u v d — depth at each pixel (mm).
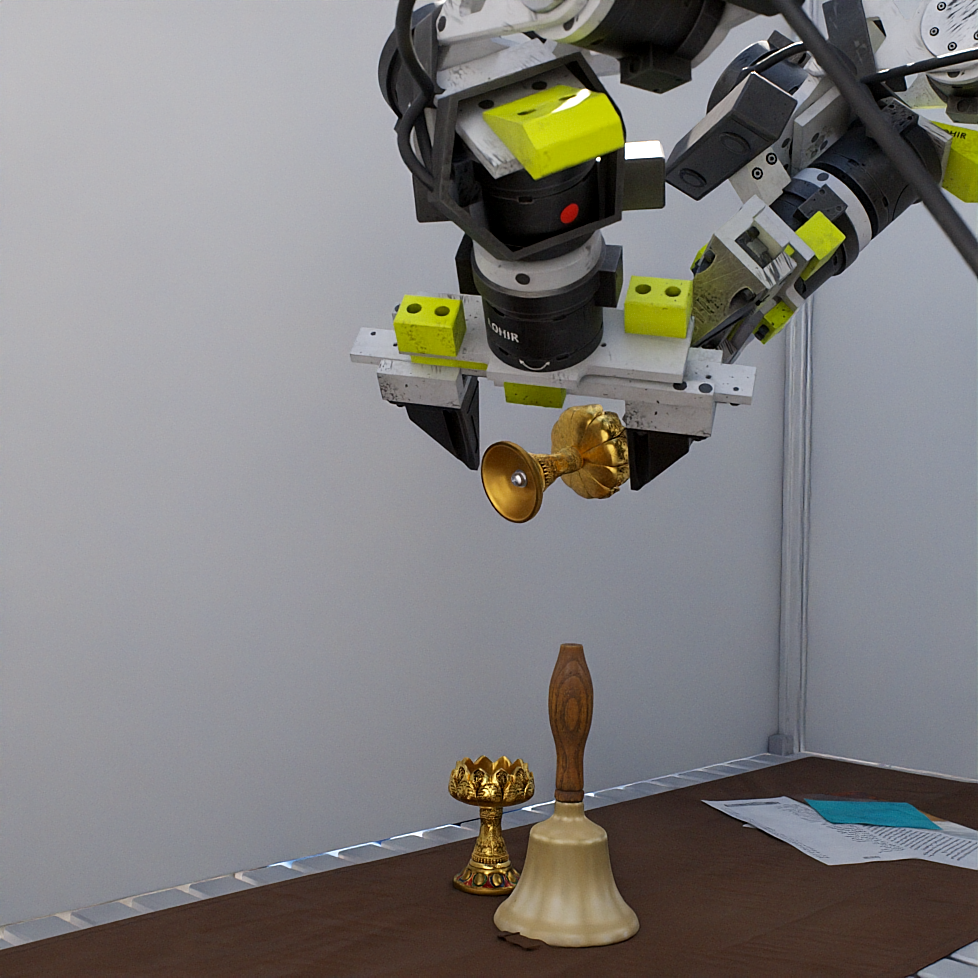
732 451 1222
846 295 1265
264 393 831
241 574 819
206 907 745
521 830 940
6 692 708
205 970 645
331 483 872
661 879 822
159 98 775
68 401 733
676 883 810
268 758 835
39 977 630
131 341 762
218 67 805
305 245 855
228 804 813
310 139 857
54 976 632
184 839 790
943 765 1183
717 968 663
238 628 818
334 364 873
